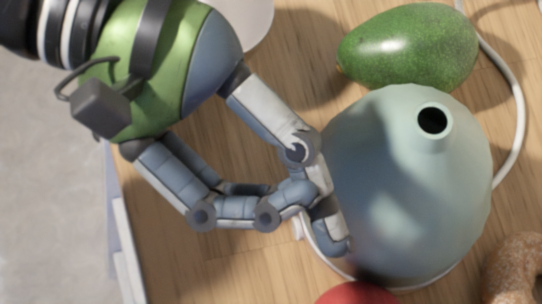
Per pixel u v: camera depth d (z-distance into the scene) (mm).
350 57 945
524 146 985
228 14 956
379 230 821
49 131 1591
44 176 1567
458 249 858
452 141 795
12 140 1578
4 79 1608
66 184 1567
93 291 1520
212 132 947
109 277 1523
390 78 939
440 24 936
